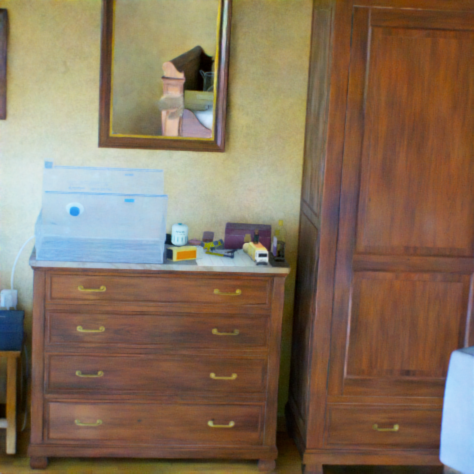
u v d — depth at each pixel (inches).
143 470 186.30
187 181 195.62
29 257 195.73
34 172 192.84
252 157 195.83
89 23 188.66
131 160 193.97
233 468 188.98
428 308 180.64
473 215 178.36
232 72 192.54
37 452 183.13
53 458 189.20
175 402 184.01
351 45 170.87
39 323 179.22
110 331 180.57
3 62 187.67
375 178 175.50
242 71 192.66
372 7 169.99
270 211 198.07
